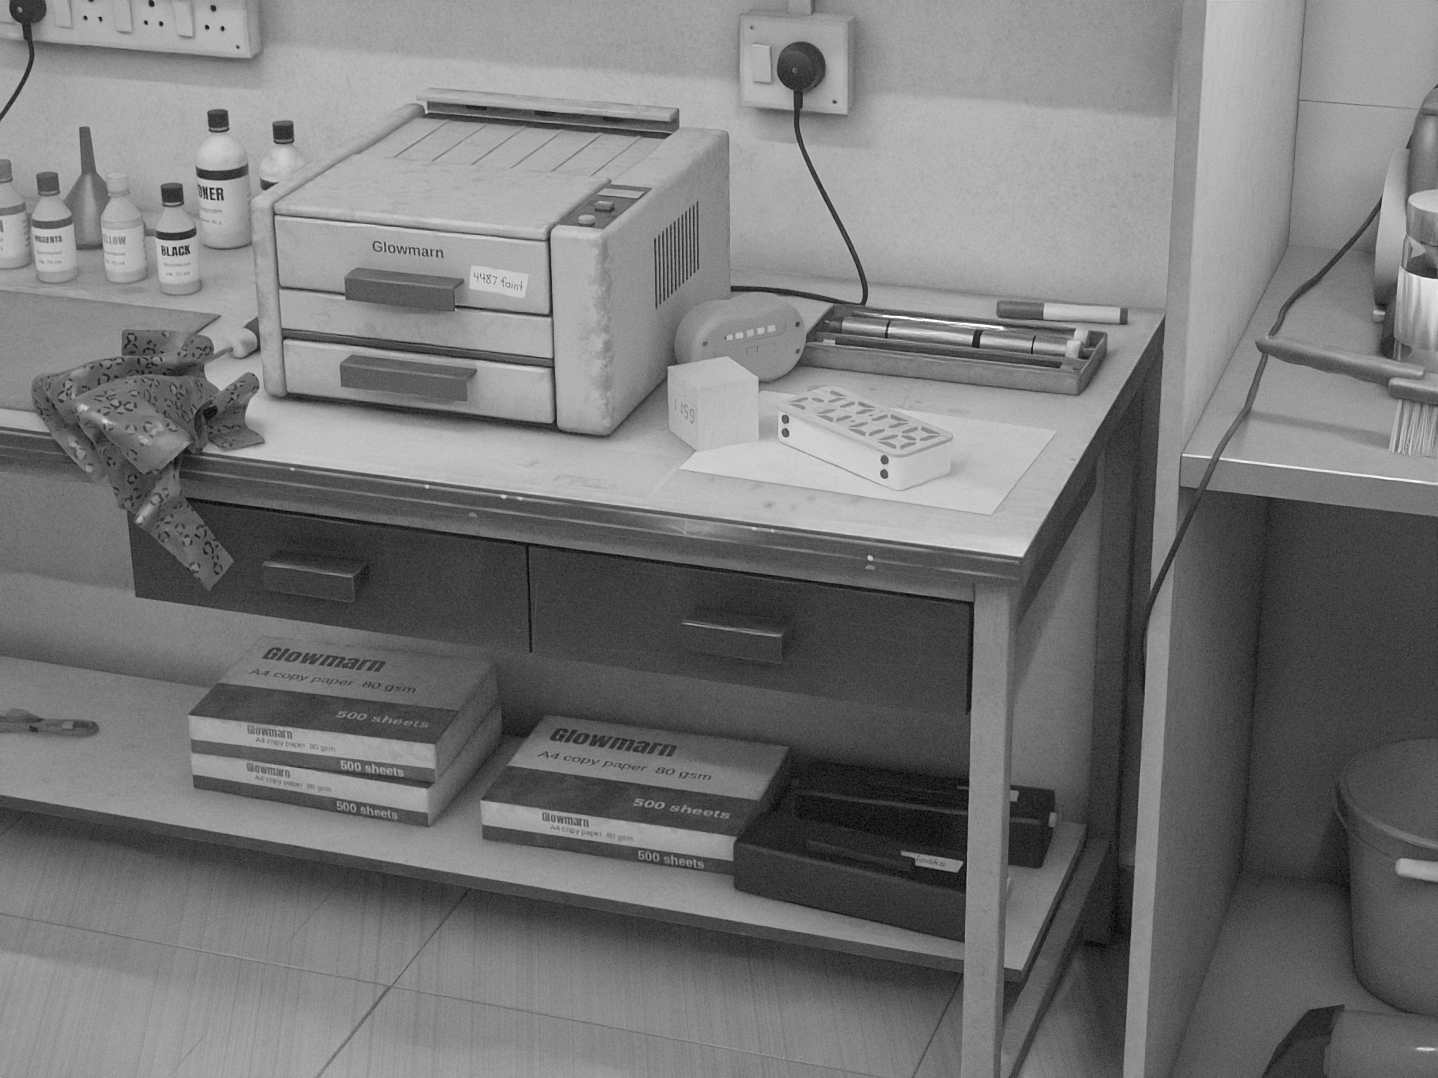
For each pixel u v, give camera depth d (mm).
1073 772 3261
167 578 2805
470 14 3137
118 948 3316
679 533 2547
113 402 2645
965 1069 2721
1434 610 3019
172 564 2796
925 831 3159
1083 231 3005
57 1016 3189
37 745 3429
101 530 3576
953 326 2911
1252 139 2587
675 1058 3102
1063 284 3035
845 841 3080
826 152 3064
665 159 2815
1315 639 3076
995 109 2984
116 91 3321
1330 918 3120
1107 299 3026
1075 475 2625
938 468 2594
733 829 3126
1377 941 2941
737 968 3263
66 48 3320
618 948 3304
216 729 3272
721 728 3392
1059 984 3226
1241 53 2460
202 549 2721
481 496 2599
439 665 3379
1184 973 2854
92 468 2701
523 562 2664
